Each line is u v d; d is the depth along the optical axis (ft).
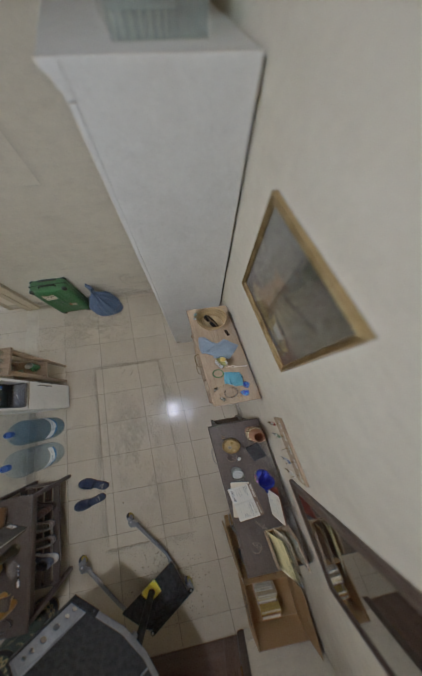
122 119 1.635
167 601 4.727
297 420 2.609
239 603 5.087
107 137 1.725
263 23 1.433
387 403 1.269
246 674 4.107
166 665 4.496
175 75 1.461
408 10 0.750
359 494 1.777
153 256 3.157
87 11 1.712
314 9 1.073
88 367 7.400
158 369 7.419
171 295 4.355
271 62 1.456
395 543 1.515
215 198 2.408
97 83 1.438
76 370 7.348
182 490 5.991
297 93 1.312
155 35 1.500
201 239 2.983
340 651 3.338
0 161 3.757
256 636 4.455
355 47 0.940
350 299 1.307
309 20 1.113
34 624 4.438
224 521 5.722
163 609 4.683
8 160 3.762
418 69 0.765
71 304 7.595
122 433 6.561
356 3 0.894
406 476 1.274
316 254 1.458
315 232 1.475
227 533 5.188
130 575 5.252
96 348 7.697
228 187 2.306
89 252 6.135
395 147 0.894
